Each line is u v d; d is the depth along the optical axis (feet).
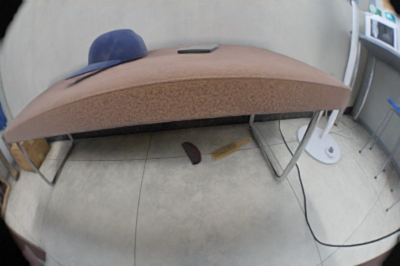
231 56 0.744
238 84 0.525
